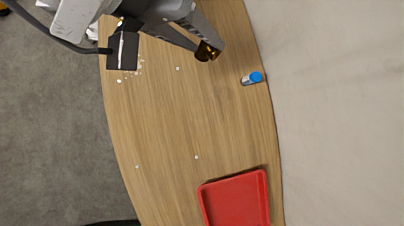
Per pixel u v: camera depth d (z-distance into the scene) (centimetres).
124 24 18.5
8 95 129.3
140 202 44.9
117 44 18.0
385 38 15.8
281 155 48.4
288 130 43.2
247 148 48.5
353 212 23.6
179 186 46.3
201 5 53.3
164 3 17.9
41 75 133.4
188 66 50.7
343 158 23.1
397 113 16.3
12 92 129.8
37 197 119.2
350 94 20.8
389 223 20.4
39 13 141.4
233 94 50.3
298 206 37.9
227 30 52.6
